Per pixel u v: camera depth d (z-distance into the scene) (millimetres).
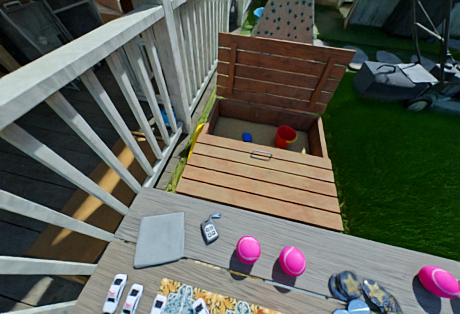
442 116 1739
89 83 539
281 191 932
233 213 543
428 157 1372
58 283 848
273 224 528
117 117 673
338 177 1327
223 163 1024
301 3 1213
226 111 1498
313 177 994
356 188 1172
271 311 407
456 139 1463
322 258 479
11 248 926
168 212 536
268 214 877
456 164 1351
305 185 960
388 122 1588
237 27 3096
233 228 516
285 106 1363
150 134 929
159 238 486
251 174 987
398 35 3149
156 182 1197
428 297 438
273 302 418
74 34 1812
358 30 3296
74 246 942
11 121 355
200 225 517
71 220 566
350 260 479
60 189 1136
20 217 1021
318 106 1307
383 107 1715
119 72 638
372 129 1525
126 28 597
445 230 1020
